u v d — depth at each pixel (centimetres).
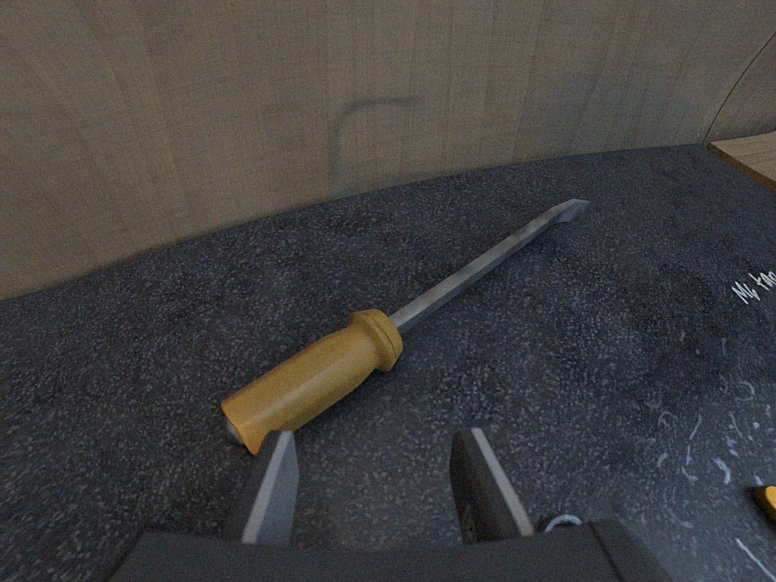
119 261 32.4
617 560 5.3
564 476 18.3
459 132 39.2
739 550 15.3
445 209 32.3
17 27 18.9
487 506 8.6
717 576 14.6
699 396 21.1
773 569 15.0
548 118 42.1
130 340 22.6
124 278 26.2
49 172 24.0
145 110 24.6
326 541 16.0
